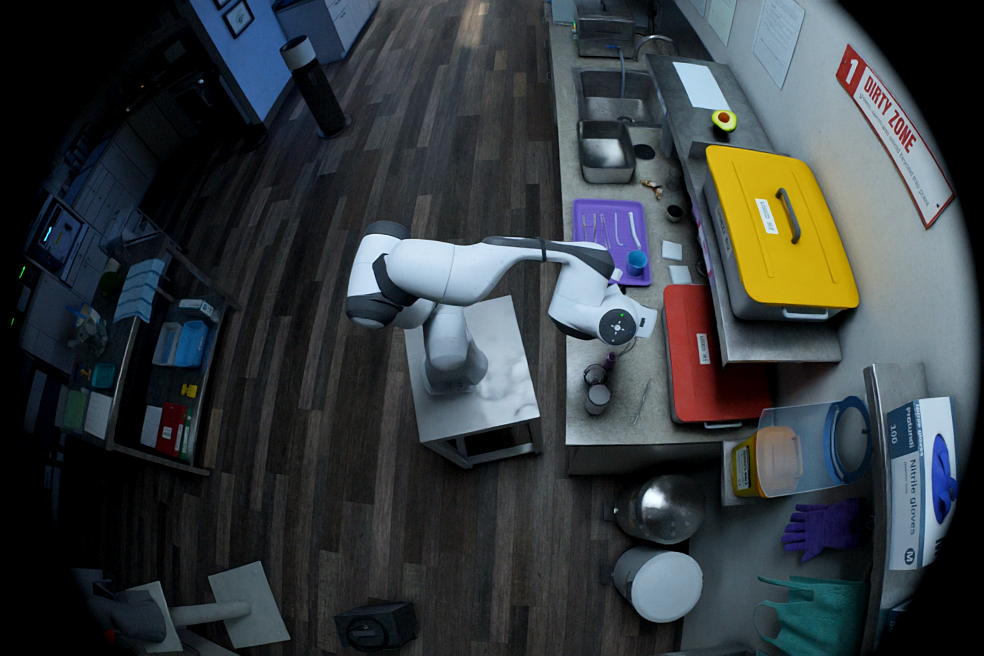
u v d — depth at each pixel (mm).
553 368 2245
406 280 748
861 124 538
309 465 2204
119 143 2897
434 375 1375
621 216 1459
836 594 518
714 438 1150
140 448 2154
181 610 1373
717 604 1268
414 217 2724
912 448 366
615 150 1583
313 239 2784
